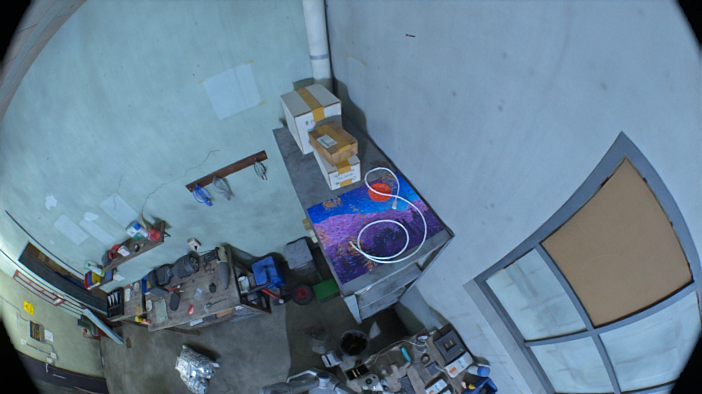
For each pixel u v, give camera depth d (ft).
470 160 1.583
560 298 4.635
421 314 4.193
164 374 4.308
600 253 0.773
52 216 1.478
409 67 1.755
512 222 1.358
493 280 2.286
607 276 0.701
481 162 1.478
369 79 2.504
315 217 2.369
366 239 2.180
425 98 1.769
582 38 0.425
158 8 1.380
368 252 2.090
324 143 2.364
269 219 5.841
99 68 1.273
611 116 0.462
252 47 2.672
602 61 0.388
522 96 0.936
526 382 1.326
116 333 4.702
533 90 0.849
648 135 0.279
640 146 0.340
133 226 3.107
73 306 2.797
